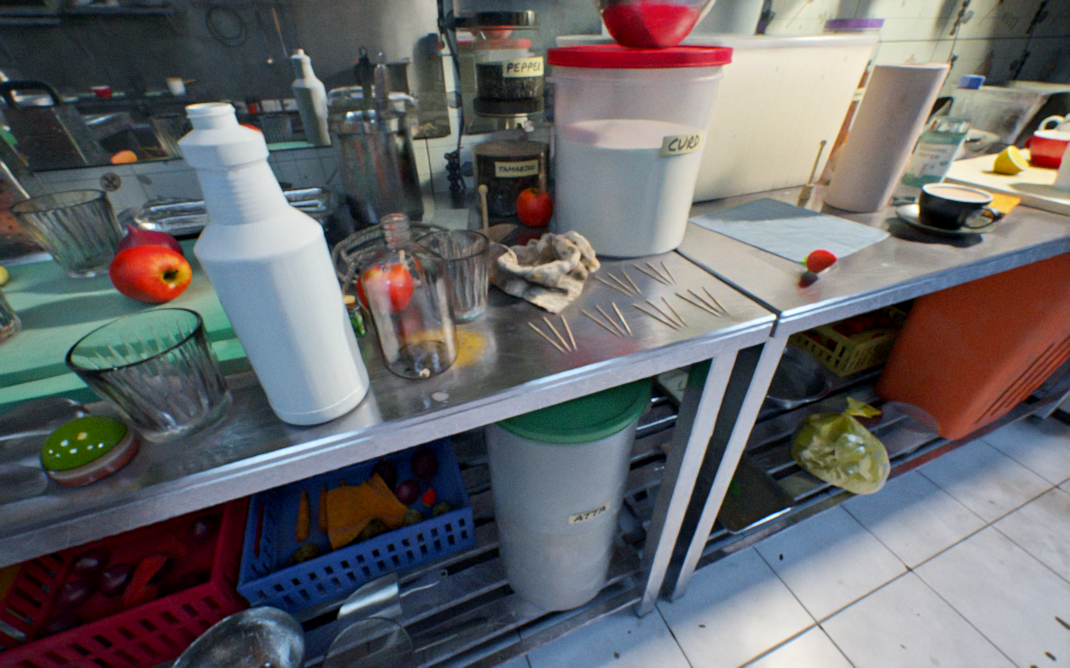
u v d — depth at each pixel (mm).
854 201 810
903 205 846
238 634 842
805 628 1017
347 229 776
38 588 913
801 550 1169
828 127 887
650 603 987
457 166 959
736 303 553
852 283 592
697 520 849
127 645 789
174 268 485
